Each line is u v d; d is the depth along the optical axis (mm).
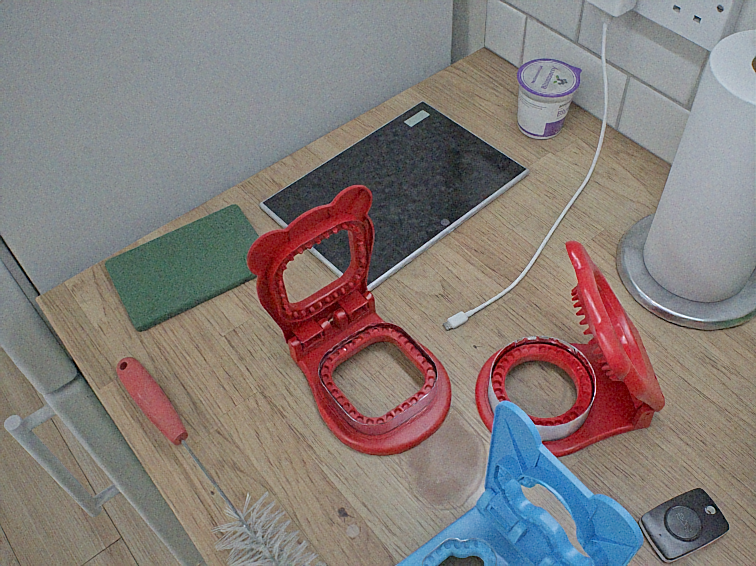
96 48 659
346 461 626
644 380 554
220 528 555
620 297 715
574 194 800
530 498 599
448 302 721
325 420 643
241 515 553
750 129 538
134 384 660
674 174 634
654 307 696
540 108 815
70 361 885
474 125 875
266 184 831
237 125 821
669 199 648
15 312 780
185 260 758
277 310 625
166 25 690
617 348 512
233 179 867
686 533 563
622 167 822
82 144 710
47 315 735
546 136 849
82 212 758
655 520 572
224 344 704
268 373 682
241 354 696
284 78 822
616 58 797
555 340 657
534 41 884
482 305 712
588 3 787
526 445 480
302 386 672
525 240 764
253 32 758
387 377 674
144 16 670
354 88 904
